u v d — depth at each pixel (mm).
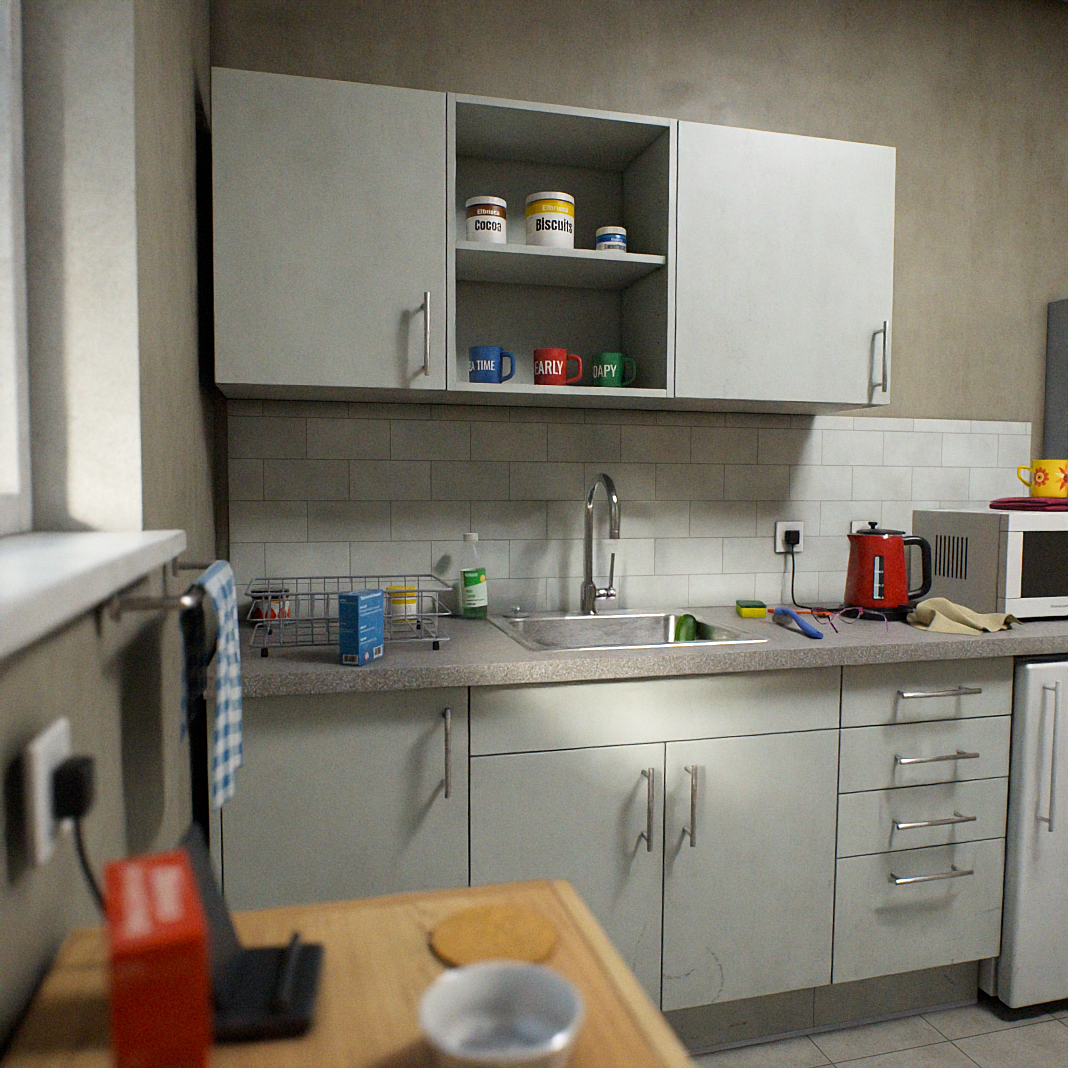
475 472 2236
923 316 2549
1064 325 2599
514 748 1706
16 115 1031
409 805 1661
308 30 2073
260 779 1588
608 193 2252
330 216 1796
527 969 578
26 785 595
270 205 1765
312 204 1785
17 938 615
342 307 1813
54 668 722
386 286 1833
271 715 1586
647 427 2347
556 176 2215
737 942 1859
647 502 2360
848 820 1910
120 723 978
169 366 1375
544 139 2049
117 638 969
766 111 2384
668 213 1983
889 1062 1893
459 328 2177
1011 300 2624
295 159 1772
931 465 2581
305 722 1602
